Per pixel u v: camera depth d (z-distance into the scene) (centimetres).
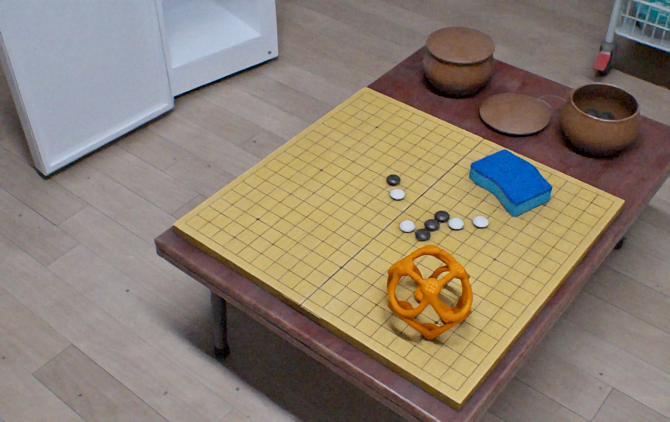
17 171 155.8
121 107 158.3
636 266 136.1
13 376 119.9
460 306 92.9
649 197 114.8
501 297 96.4
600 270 135.4
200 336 125.4
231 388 118.2
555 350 123.0
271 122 167.2
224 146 161.2
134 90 158.7
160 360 122.0
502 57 185.7
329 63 184.0
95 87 151.3
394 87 132.9
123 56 152.7
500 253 101.9
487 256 101.5
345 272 99.6
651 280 133.6
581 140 116.2
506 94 129.0
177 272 135.6
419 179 112.8
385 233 104.7
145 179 153.7
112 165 157.0
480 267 100.1
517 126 122.4
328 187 111.6
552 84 133.5
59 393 117.6
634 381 118.6
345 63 184.0
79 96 149.5
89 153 159.8
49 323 127.5
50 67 141.9
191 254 104.4
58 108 147.3
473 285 97.9
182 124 166.8
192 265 103.4
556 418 114.1
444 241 103.6
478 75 126.4
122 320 127.9
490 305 95.5
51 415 114.8
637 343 123.9
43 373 120.3
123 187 152.0
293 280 98.7
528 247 102.7
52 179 153.9
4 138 163.7
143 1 149.9
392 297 89.4
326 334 94.6
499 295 96.7
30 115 142.8
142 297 131.5
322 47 189.3
